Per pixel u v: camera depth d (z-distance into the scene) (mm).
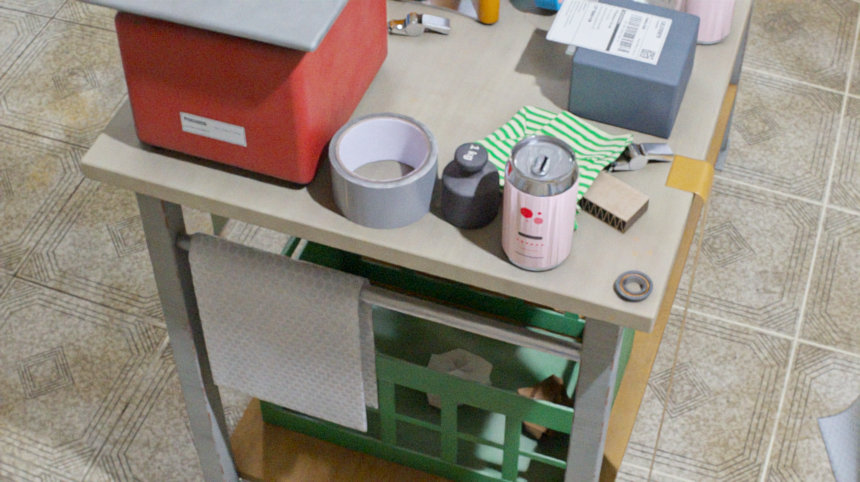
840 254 2331
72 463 2039
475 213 1258
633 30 1358
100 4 1188
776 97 2613
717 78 1424
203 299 1497
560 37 1349
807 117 2574
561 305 1235
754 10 2803
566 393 1864
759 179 2458
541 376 1935
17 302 2260
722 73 1430
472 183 1245
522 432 1869
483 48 1456
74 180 2461
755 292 2273
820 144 2523
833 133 2544
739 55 2332
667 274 1238
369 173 1326
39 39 2750
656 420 2097
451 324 1385
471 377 1869
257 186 1315
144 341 2205
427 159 1261
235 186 1315
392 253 1268
